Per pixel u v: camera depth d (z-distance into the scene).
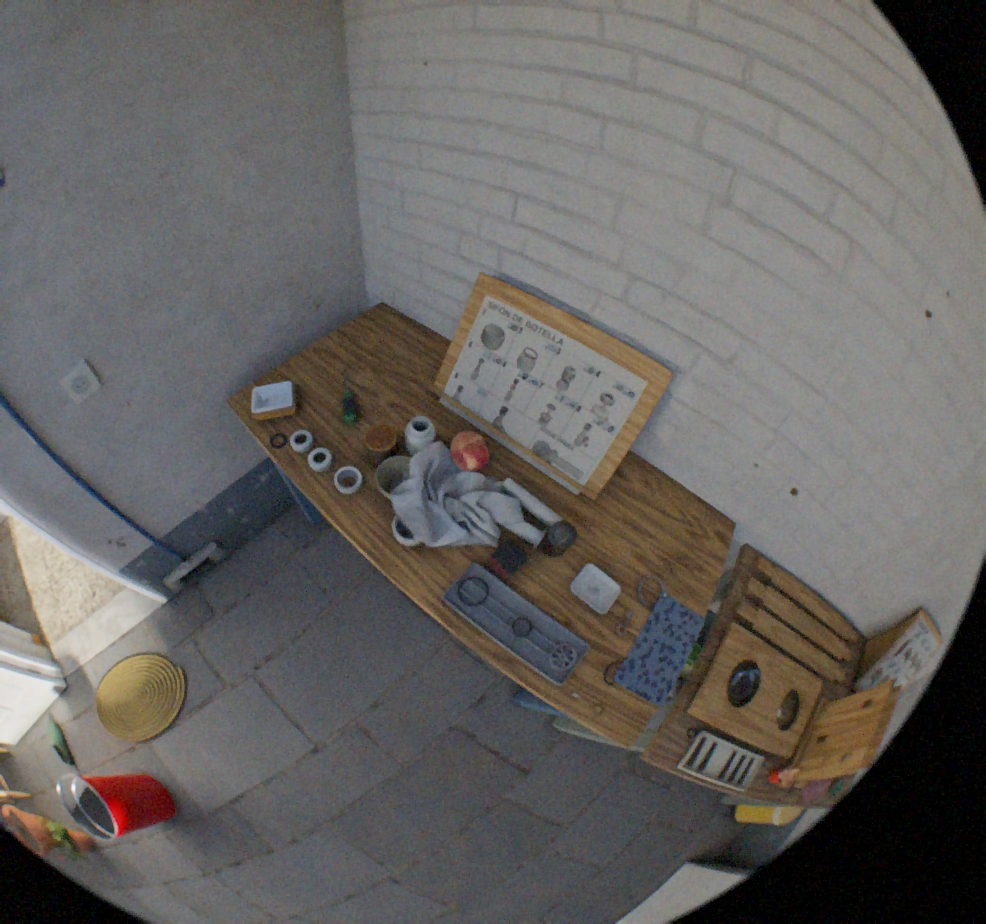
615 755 0.813
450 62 0.615
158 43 0.430
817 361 0.402
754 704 0.353
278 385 0.999
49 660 0.904
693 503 0.752
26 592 1.143
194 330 0.919
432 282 1.084
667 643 0.533
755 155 0.336
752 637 0.480
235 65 0.591
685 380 0.670
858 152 0.167
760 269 0.436
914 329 0.183
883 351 0.263
